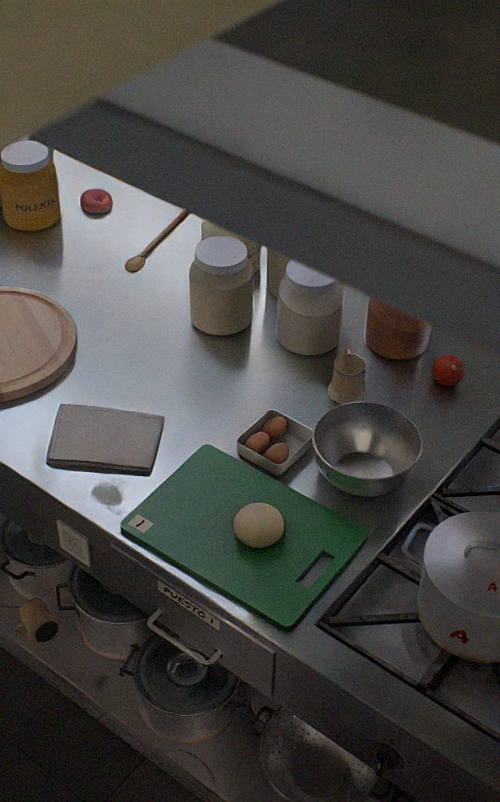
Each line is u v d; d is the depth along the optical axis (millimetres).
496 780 1764
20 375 2413
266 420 2333
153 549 2090
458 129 888
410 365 2501
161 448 2293
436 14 1003
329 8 1021
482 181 899
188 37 749
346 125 956
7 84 635
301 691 1984
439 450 2304
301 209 1021
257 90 999
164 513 2147
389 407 2250
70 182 3035
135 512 2148
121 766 2738
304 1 1032
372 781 2454
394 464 2257
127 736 2759
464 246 946
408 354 2499
